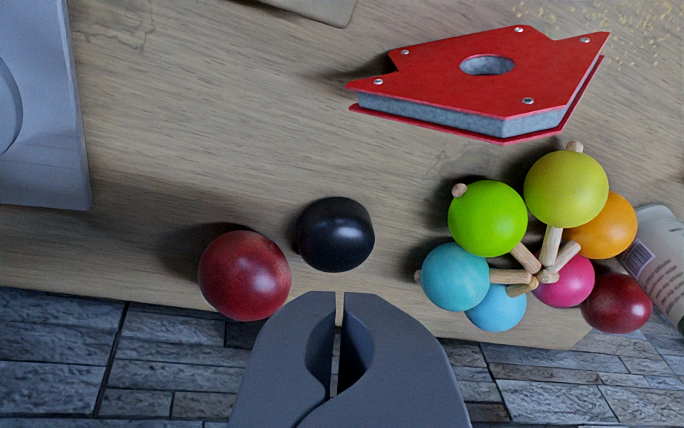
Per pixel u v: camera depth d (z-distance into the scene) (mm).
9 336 317
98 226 305
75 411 298
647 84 311
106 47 231
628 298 414
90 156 270
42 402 295
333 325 170
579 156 304
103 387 321
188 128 270
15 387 295
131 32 228
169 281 353
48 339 327
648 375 641
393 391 119
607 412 535
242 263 289
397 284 410
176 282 355
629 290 417
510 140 196
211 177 296
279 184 310
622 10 271
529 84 205
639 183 380
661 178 381
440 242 382
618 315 416
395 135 301
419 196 342
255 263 292
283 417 107
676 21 282
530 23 265
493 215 299
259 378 120
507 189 311
